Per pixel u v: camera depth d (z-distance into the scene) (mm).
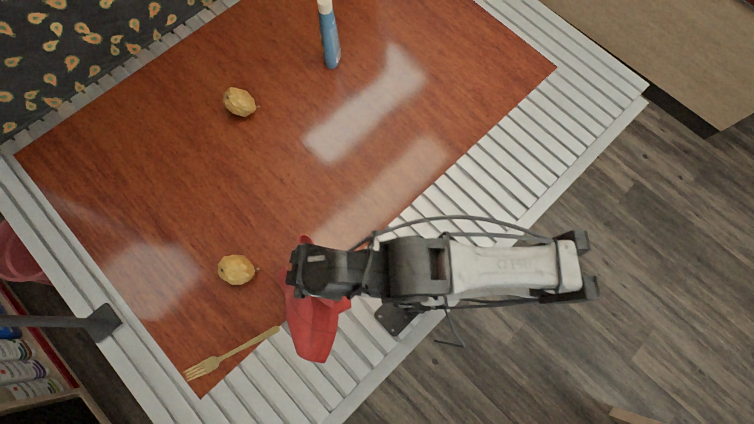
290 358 795
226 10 1047
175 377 781
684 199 1848
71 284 831
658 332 1667
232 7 1050
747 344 1659
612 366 1624
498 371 1611
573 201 1835
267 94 974
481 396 1582
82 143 926
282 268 783
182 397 772
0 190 889
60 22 829
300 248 546
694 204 1841
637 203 1838
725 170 1895
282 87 980
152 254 852
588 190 1853
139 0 913
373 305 829
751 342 1662
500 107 974
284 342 804
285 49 1014
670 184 1869
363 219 883
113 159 915
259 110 960
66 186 894
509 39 1035
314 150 931
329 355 798
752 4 1429
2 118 884
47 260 845
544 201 908
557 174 926
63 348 1608
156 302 822
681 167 1896
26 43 812
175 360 790
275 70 994
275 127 947
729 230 1806
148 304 821
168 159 918
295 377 785
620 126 969
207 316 816
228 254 855
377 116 961
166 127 942
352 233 873
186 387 776
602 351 1641
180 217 877
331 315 811
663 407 1582
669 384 1608
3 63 808
